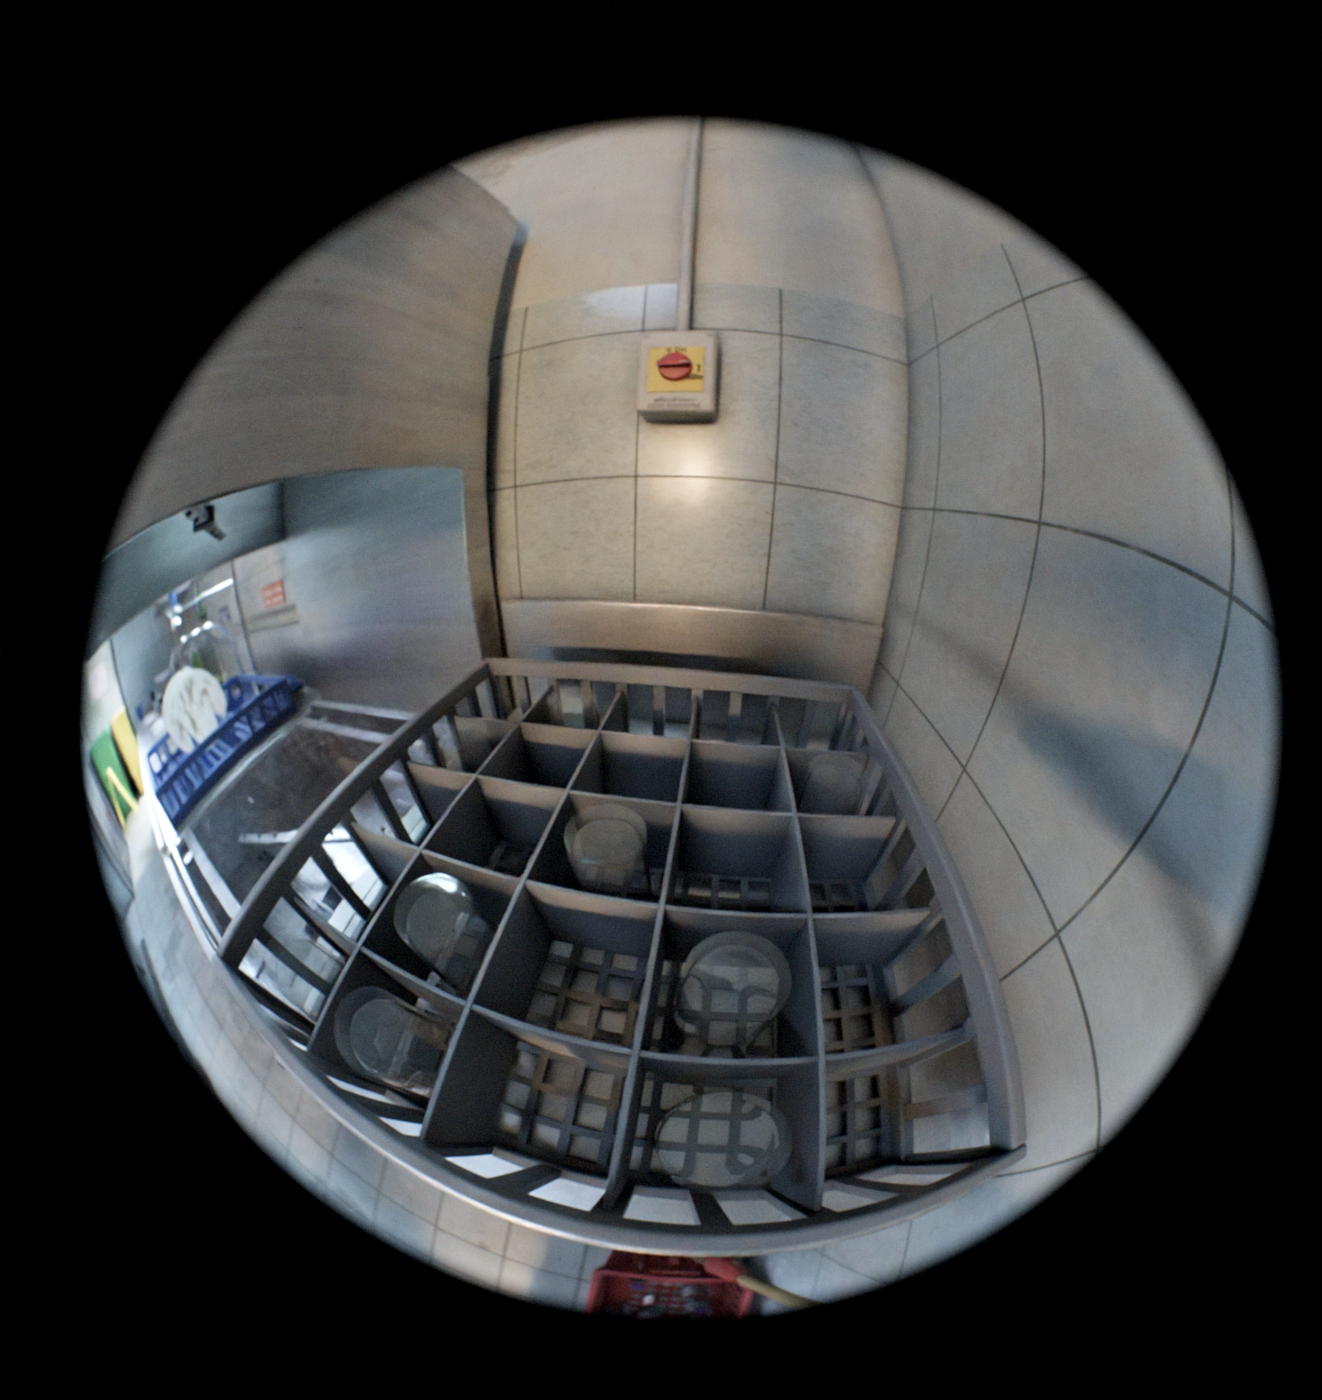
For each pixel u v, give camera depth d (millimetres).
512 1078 167
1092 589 137
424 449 299
